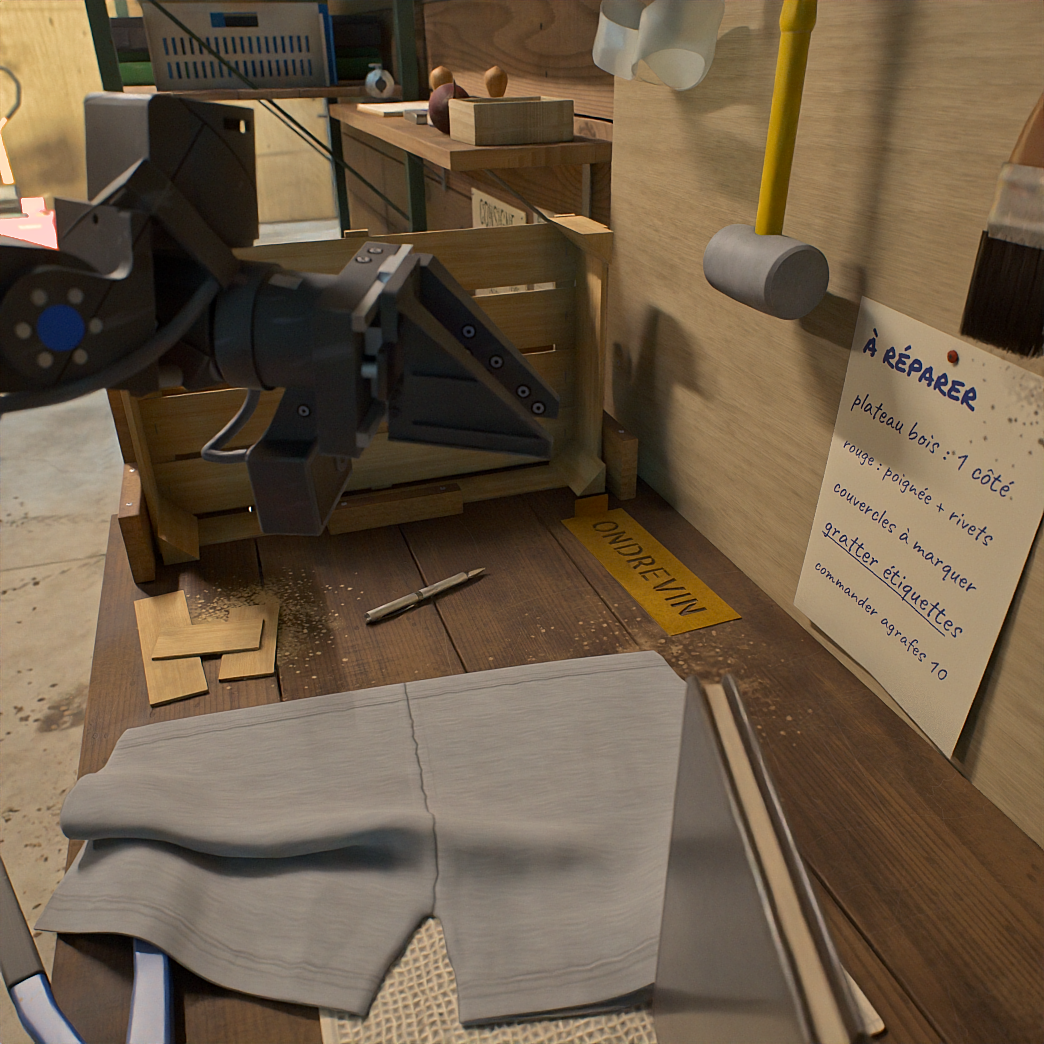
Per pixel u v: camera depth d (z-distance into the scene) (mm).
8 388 361
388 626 830
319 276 425
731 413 880
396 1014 496
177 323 389
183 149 386
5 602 2509
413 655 790
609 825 606
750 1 743
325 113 7471
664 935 447
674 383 983
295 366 421
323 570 920
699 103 842
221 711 728
